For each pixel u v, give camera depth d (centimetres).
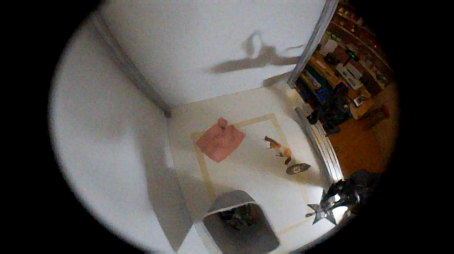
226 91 80.7
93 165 15.3
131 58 36.8
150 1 19.9
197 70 56.3
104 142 21.7
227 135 67.8
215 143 66.4
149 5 21.1
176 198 45.3
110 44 24.5
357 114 67.0
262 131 70.6
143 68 43.9
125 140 31.1
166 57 43.5
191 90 69.5
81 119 15.8
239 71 65.1
